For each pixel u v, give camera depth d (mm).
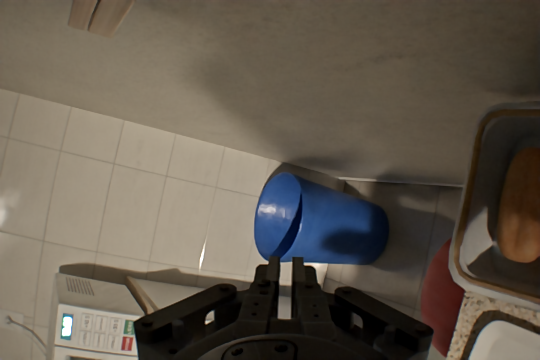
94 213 1478
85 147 1459
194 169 1647
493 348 425
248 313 175
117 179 1515
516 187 406
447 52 438
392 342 169
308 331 156
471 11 337
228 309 205
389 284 1587
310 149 1337
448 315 821
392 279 1580
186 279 1639
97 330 1088
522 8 299
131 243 1541
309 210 1448
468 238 453
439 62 471
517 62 401
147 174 1565
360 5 390
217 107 1008
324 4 407
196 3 462
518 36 348
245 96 852
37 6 526
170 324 175
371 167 1433
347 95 698
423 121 738
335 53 531
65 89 1134
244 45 571
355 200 1634
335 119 882
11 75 1055
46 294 1393
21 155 1352
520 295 356
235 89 814
